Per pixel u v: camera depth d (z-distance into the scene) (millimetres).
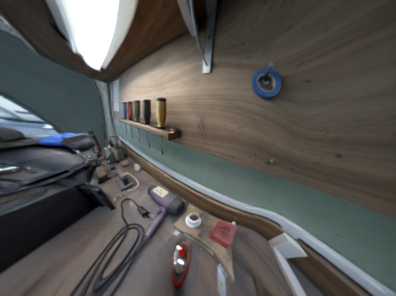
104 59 297
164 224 291
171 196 359
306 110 125
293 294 200
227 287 182
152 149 490
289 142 155
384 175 122
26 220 211
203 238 221
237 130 218
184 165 387
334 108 115
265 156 197
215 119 240
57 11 221
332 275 190
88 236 232
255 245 232
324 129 122
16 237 214
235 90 193
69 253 219
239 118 208
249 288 188
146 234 219
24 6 272
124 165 567
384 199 129
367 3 104
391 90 106
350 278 190
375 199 131
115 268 190
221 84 204
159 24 184
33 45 417
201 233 236
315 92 117
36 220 217
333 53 109
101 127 1243
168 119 328
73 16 206
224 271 179
